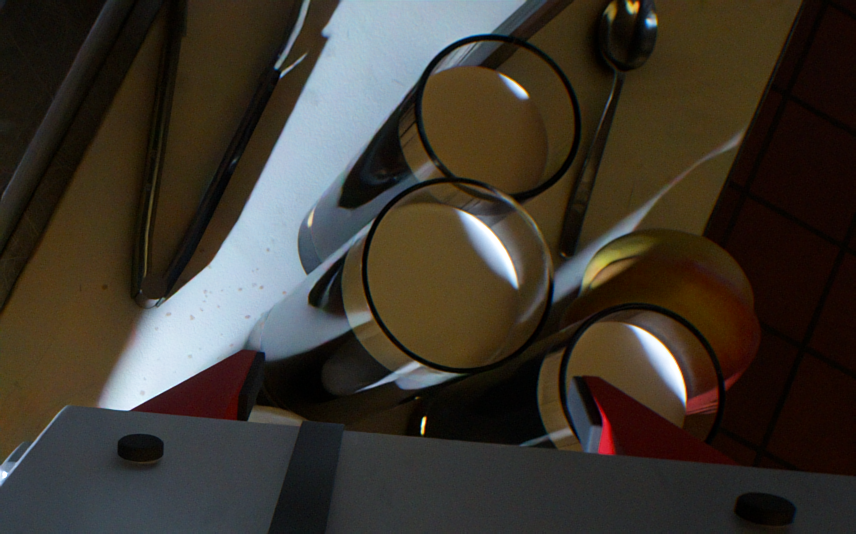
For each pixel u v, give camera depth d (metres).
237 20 0.565
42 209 0.555
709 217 0.604
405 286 0.425
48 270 0.538
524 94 0.448
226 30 0.564
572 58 0.588
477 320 0.427
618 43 0.590
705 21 0.601
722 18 0.603
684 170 0.590
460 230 0.430
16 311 0.534
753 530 0.135
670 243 0.513
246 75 0.563
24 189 0.504
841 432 1.615
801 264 1.636
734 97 0.599
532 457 0.155
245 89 0.562
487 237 0.431
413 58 0.576
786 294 1.627
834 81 1.677
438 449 0.158
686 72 0.597
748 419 1.597
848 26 1.690
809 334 1.626
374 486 0.146
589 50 0.590
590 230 0.579
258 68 0.564
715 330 0.494
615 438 0.214
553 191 0.579
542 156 0.445
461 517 0.138
